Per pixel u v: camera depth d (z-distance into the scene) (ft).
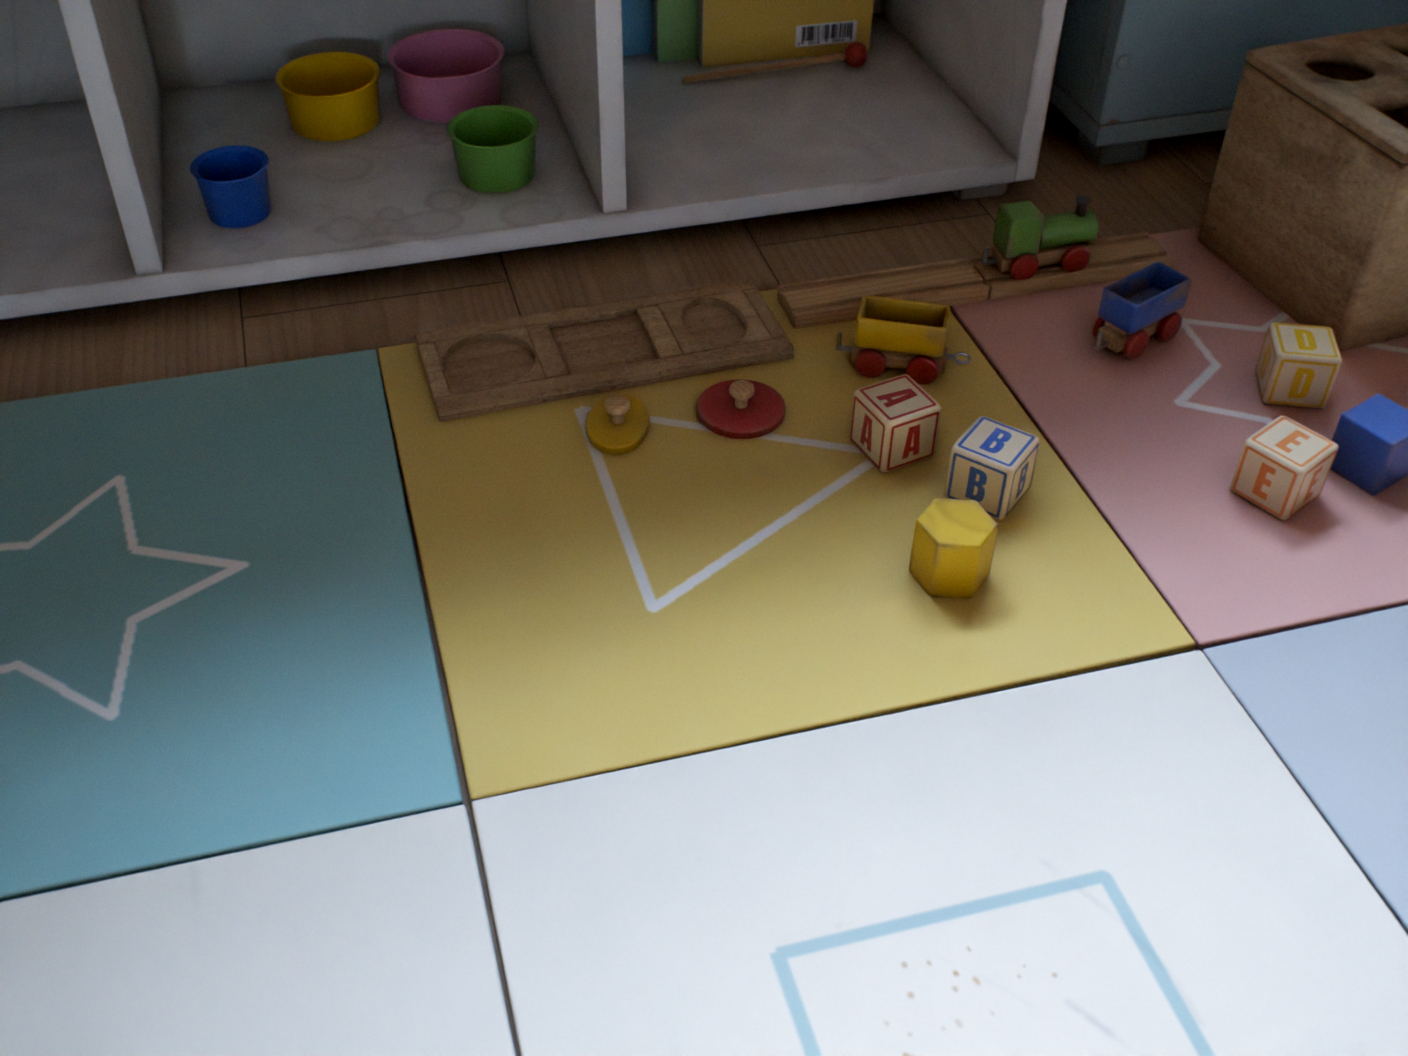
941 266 3.472
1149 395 3.147
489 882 2.217
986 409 3.106
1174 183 3.895
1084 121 3.868
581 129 3.597
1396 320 3.268
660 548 2.775
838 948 2.136
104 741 2.416
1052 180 3.903
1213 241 3.566
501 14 4.105
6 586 2.686
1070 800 2.339
